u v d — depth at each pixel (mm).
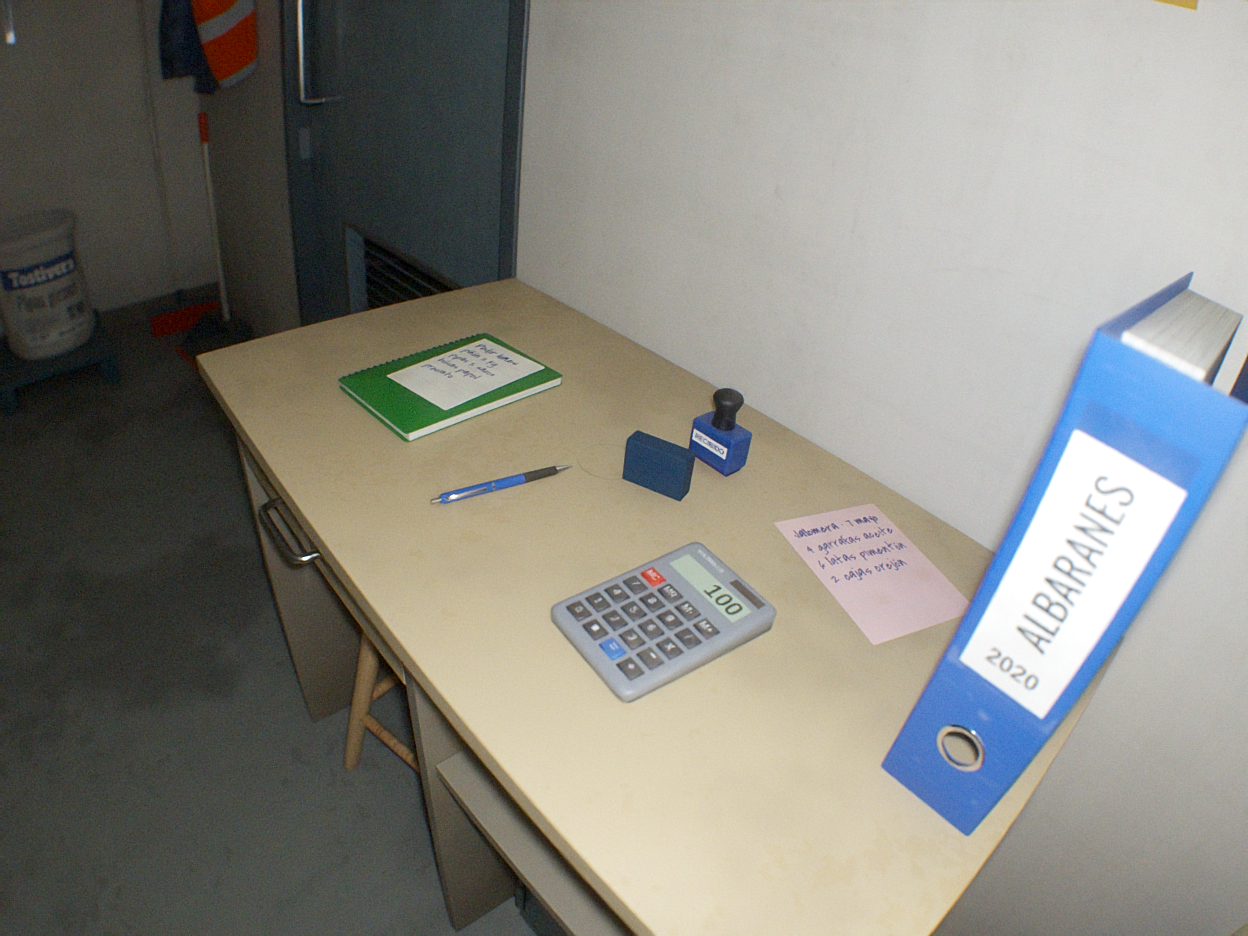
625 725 480
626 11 786
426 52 1219
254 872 1028
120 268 2458
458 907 953
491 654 521
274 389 797
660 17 753
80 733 1171
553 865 651
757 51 681
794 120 682
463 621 544
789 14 637
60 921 881
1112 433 287
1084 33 448
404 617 541
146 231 2460
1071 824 677
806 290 748
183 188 2477
